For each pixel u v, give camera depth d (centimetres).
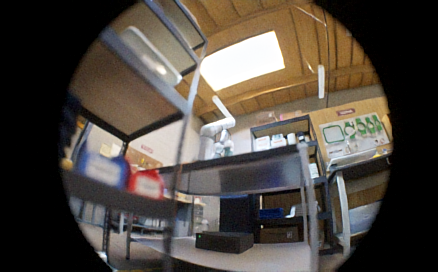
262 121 234.1
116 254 89.2
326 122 214.0
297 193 192.4
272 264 63.1
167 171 102.4
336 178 123.5
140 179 41.7
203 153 101.3
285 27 280.6
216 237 105.9
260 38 338.9
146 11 53.8
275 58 391.9
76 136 187.8
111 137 262.4
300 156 70.8
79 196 21.4
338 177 117.4
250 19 250.8
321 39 286.2
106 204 27.3
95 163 29.3
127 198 33.4
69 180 20.0
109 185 29.6
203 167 90.8
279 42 322.2
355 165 108.1
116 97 59.8
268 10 226.0
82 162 25.9
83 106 62.2
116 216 230.8
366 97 363.4
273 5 233.1
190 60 88.0
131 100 62.7
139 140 331.3
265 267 59.5
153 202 40.9
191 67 92.8
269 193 210.8
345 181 163.3
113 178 33.4
